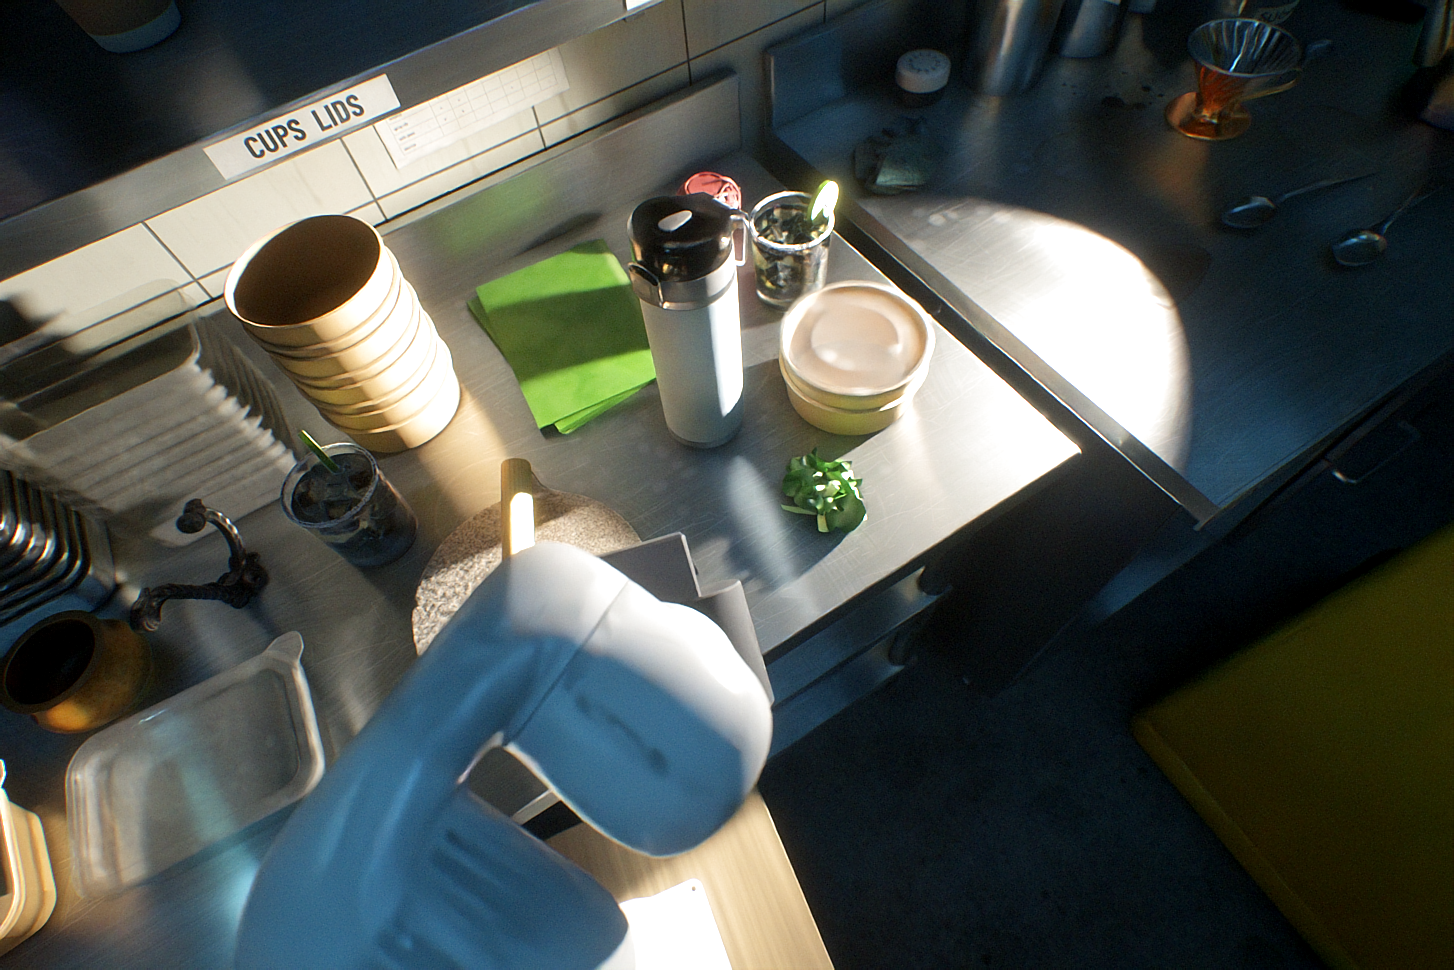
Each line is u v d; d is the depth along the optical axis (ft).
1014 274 2.686
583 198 2.964
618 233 3.006
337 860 0.692
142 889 1.920
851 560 2.186
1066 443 2.313
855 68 3.229
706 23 2.809
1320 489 5.224
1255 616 4.826
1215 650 4.743
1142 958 3.977
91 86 1.479
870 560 2.180
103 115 1.419
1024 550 3.185
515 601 0.812
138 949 1.850
